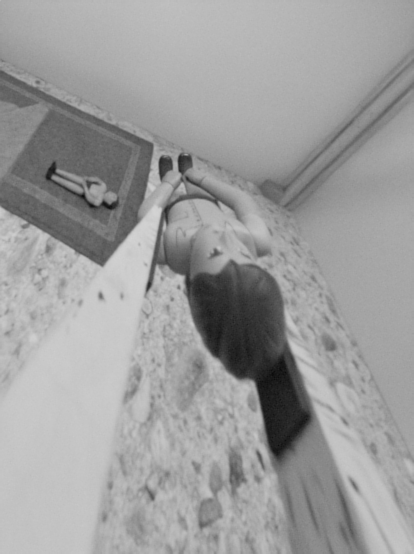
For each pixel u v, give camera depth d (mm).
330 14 481
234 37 546
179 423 249
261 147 617
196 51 582
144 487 211
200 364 294
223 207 540
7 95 612
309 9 488
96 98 713
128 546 187
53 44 693
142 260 61
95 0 611
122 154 570
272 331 51
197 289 61
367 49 483
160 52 609
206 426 253
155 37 599
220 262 62
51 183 436
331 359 349
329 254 479
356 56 492
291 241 522
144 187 505
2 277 301
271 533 213
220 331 55
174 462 227
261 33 528
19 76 717
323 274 473
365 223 442
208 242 69
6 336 259
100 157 536
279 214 585
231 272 58
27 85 683
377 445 287
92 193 426
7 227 352
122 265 56
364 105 506
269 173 635
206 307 57
